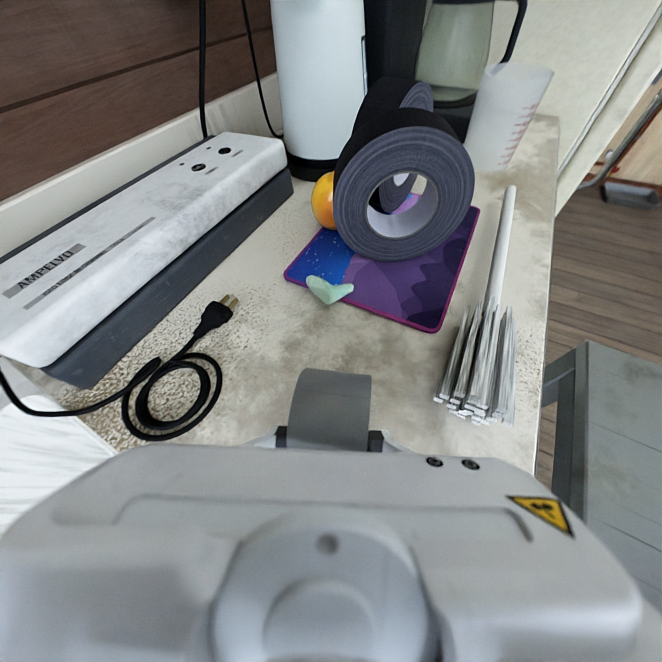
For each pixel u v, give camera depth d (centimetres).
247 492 9.6
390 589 6.8
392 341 25.2
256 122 51.4
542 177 40.6
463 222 34.4
